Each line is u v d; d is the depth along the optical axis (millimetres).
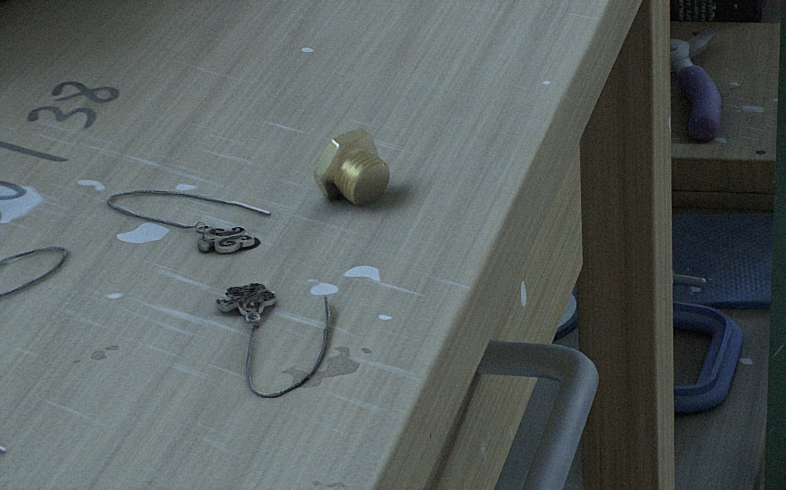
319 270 537
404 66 659
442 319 510
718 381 1606
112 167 603
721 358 1625
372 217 563
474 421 669
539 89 636
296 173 592
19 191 591
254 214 569
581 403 635
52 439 471
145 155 609
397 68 658
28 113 643
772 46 2199
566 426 622
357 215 565
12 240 564
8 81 668
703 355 1667
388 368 491
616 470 1182
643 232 1123
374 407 475
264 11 711
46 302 531
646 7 1075
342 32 689
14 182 598
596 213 1125
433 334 504
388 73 655
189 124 628
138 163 604
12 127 634
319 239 553
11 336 516
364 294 524
